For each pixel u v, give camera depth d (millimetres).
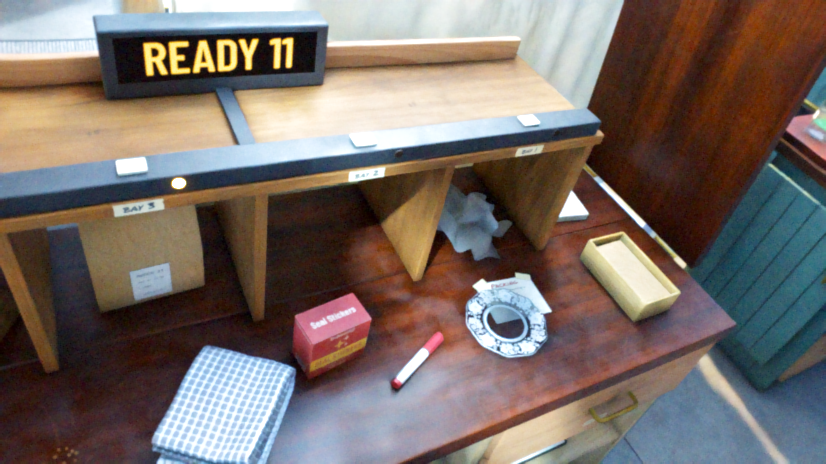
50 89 862
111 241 899
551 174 1223
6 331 903
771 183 2115
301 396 935
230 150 799
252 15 920
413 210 1110
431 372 1019
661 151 1354
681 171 1316
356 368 994
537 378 1058
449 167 974
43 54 846
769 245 2163
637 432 2096
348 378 977
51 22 3254
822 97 4263
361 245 1209
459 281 1192
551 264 1290
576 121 1066
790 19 1003
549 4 1335
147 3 1060
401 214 1160
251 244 911
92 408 848
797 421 2284
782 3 1008
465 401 992
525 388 1037
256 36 909
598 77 1476
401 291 1140
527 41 1371
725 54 1138
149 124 850
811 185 2037
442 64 1185
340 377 975
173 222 943
